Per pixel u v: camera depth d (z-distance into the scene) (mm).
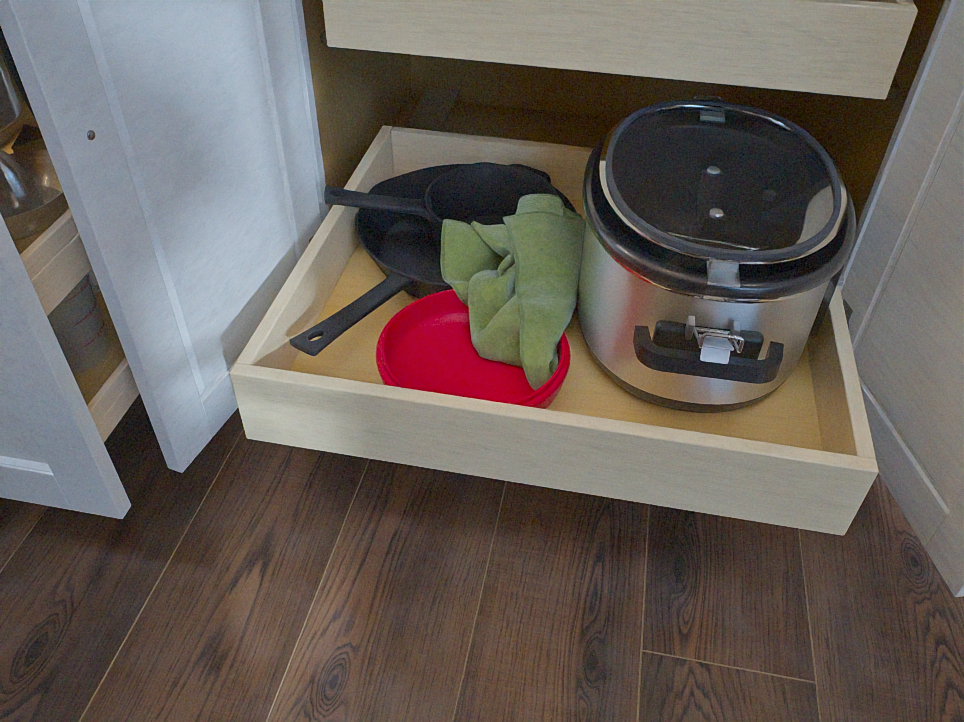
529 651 876
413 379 877
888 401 878
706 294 721
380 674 854
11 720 813
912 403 836
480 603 917
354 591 926
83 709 822
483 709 829
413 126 1373
